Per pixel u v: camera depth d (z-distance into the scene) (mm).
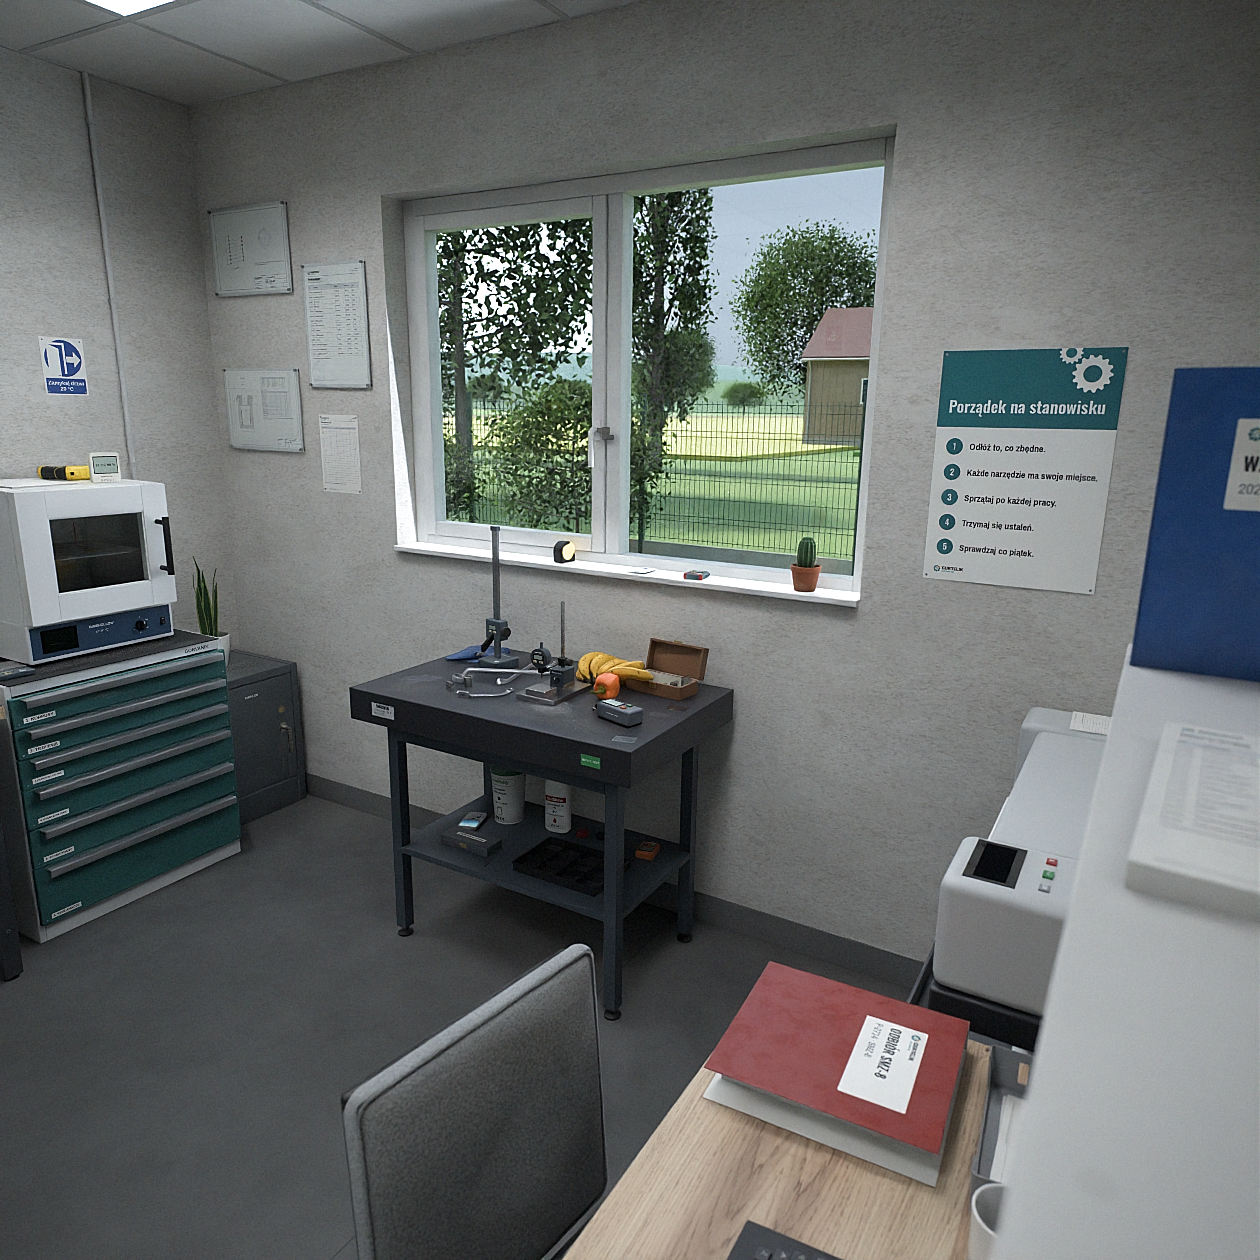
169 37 2893
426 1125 1130
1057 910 1388
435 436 3411
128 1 2647
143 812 3119
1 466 3165
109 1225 1924
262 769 3765
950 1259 1053
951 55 2211
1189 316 2072
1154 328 2109
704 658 2754
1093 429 2207
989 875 1471
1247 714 850
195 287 3685
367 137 3156
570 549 3120
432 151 3030
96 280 3356
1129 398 2160
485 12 2663
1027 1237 307
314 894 3205
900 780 2629
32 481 3023
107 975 2745
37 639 2882
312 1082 2324
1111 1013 422
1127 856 572
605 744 2322
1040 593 2341
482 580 3283
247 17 2734
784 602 2704
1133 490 2192
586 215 2924
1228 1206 322
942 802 2579
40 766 2774
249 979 2732
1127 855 573
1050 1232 309
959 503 2396
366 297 3300
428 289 3284
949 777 2554
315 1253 1863
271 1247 1876
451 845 2892
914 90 2266
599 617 3054
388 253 3240
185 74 3226
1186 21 1978
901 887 2692
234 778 3415
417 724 2638
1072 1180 330
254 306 3603
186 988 2688
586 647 3106
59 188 3214
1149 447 2159
